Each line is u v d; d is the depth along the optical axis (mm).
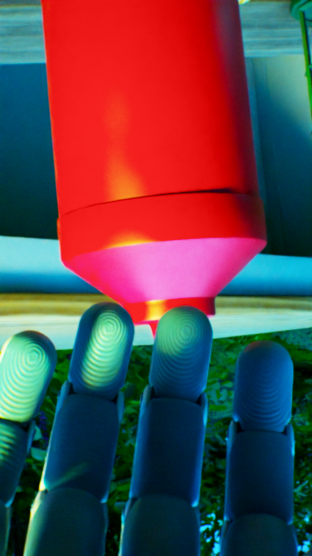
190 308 258
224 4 398
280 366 251
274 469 243
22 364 229
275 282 1502
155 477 244
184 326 254
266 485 240
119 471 4807
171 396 254
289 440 251
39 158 1589
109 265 386
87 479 235
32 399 230
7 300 1042
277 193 2109
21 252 1092
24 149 1565
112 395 247
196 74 384
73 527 221
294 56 2096
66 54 394
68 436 240
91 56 386
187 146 379
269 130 2122
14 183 1538
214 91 387
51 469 238
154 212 374
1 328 1166
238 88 399
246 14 700
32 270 1102
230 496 243
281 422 250
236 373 257
